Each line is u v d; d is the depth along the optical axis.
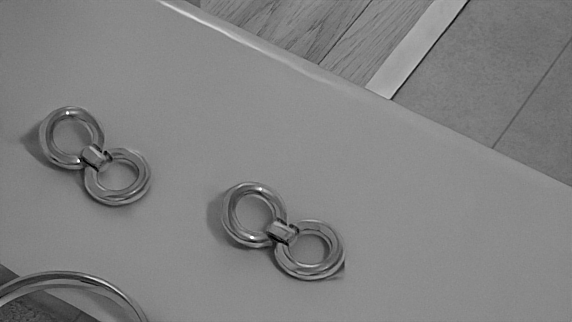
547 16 1.754
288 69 0.604
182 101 0.596
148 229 0.561
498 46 1.729
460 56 1.721
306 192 0.569
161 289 0.546
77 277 0.540
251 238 0.549
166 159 0.580
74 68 0.607
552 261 0.550
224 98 0.596
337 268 0.547
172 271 0.550
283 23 1.756
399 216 0.562
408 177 0.573
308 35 1.744
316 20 1.757
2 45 0.615
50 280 0.540
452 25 1.748
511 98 1.684
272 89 0.599
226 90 0.599
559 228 0.558
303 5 1.771
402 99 1.686
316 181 0.572
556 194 0.567
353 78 1.705
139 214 0.565
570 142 1.647
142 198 0.569
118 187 0.572
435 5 1.763
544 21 1.749
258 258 0.553
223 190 0.571
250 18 1.761
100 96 0.598
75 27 0.620
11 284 0.531
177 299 0.543
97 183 0.567
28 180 0.575
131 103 0.596
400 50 1.724
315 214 0.563
